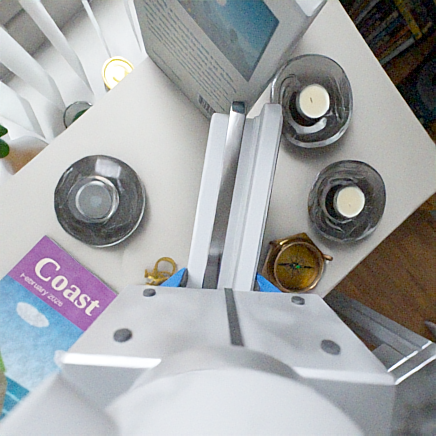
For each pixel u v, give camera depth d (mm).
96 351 72
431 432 314
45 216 274
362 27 692
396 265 1376
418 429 312
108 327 84
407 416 308
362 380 67
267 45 130
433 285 1415
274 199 303
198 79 223
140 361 69
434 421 313
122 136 276
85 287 280
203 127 285
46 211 274
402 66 730
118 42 588
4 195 267
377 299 1381
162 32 206
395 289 1389
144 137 279
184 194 290
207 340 80
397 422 308
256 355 63
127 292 111
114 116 273
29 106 550
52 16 538
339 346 76
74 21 574
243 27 133
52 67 577
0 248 271
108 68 481
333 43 294
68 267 275
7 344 275
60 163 271
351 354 76
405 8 599
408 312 1412
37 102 580
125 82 271
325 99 275
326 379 67
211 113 262
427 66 785
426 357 310
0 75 557
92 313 283
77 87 586
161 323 88
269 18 117
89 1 572
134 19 588
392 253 1366
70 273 276
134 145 278
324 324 92
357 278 1355
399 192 323
